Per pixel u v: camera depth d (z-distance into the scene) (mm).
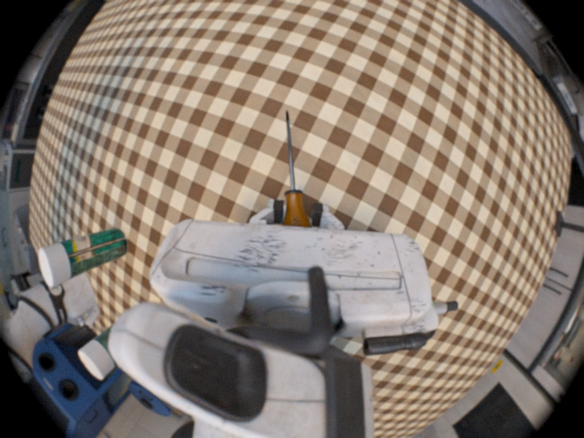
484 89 238
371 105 264
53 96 269
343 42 248
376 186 283
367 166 279
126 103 276
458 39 222
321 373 60
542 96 206
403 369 332
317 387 55
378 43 244
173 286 100
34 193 329
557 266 452
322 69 259
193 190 296
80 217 320
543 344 356
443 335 317
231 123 278
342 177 283
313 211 187
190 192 297
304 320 119
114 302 347
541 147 238
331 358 62
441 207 281
